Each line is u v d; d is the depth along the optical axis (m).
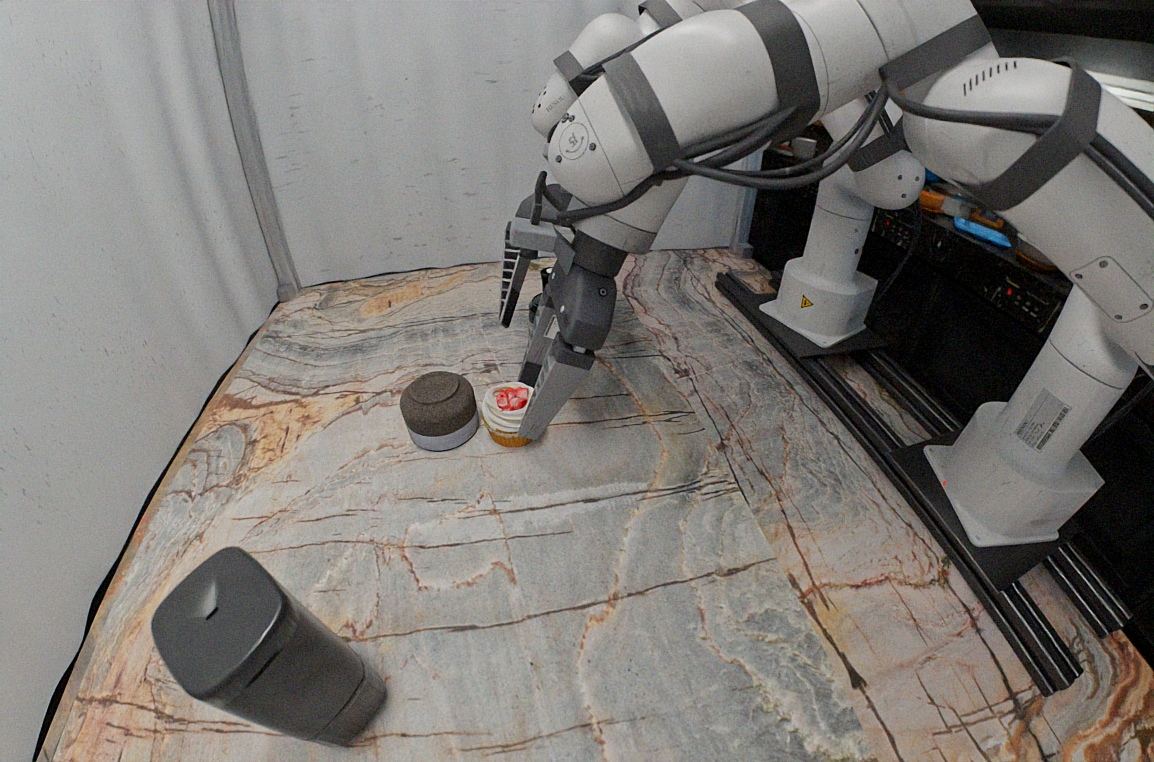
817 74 0.204
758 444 0.451
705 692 0.253
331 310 0.699
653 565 0.338
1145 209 0.089
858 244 0.492
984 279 1.226
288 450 0.433
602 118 0.240
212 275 0.527
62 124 0.237
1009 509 0.271
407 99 0.637
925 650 0.253
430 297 0.726
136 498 0.344
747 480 0.412
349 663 0.198
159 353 0.410
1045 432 0.246
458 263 0.846
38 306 0.236
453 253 0.828
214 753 0.188
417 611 0.301
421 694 0.250
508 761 0.217
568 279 0.357
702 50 0.194
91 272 0.300
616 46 0.388
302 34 0.521
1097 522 0.868
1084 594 0.240
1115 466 0.820
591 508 0.386
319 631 0.178
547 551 0.350
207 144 0.490
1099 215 0.108
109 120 0.302
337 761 0.204
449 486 0.404
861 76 0.198
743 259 0.882
